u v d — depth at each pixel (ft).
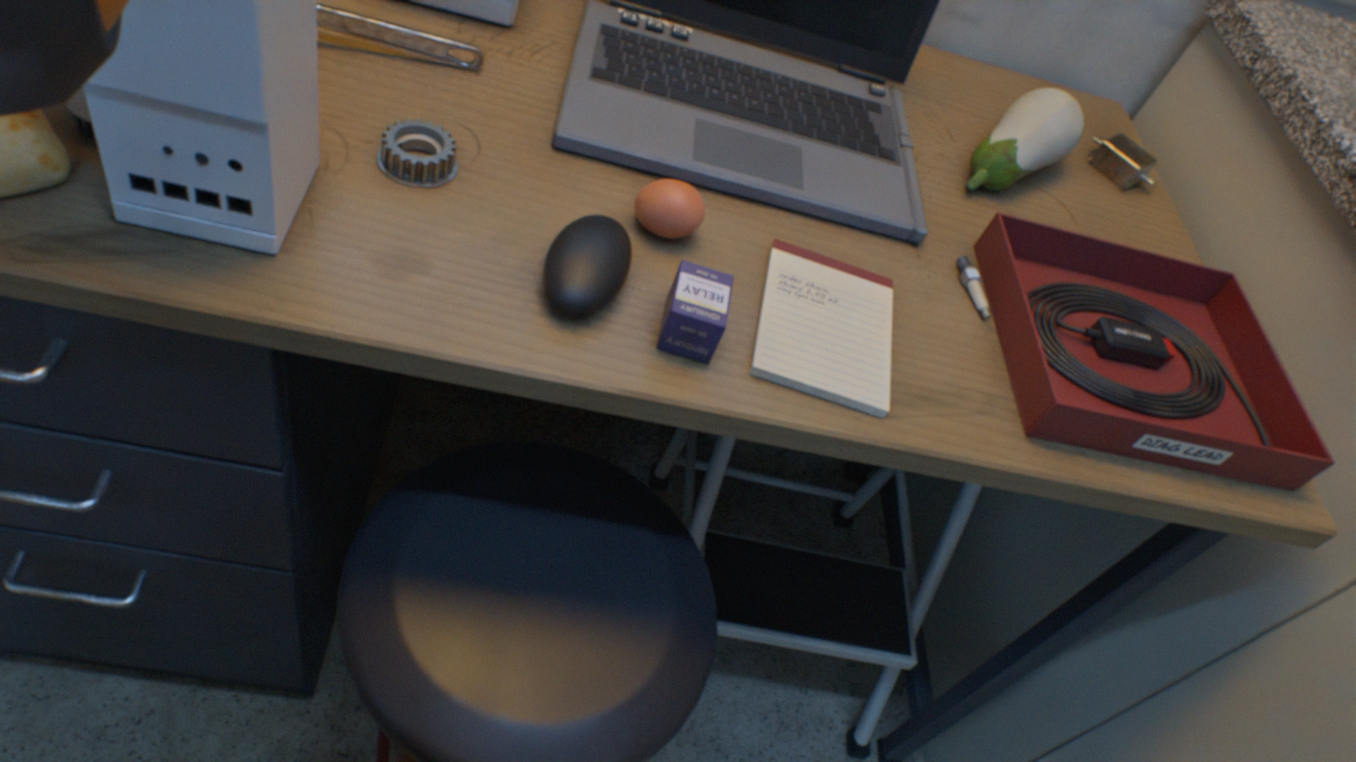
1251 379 2.630
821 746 4.259
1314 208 2.762
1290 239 2.827
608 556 2.642
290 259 2.017
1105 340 2.525
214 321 1.903
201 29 1.595
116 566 2.842
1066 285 2.706
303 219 2.100
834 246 2.559
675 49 2.856
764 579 3.852
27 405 2.215
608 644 2.476
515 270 2.177
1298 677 2.512
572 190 2.412
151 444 2.323
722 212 2.521
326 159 2.242
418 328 1.992
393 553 2.482
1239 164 3.093
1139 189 3.239
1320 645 2.466
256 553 2.740
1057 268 2.771
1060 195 3.064
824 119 2.839
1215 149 3.218
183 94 1.698
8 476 2.465
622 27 2.866
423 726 2.251
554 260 2.096
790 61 3.010
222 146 1.797
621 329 2.149
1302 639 2.522
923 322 2.457
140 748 3.515
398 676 2.297
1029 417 2.284
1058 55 3.567
